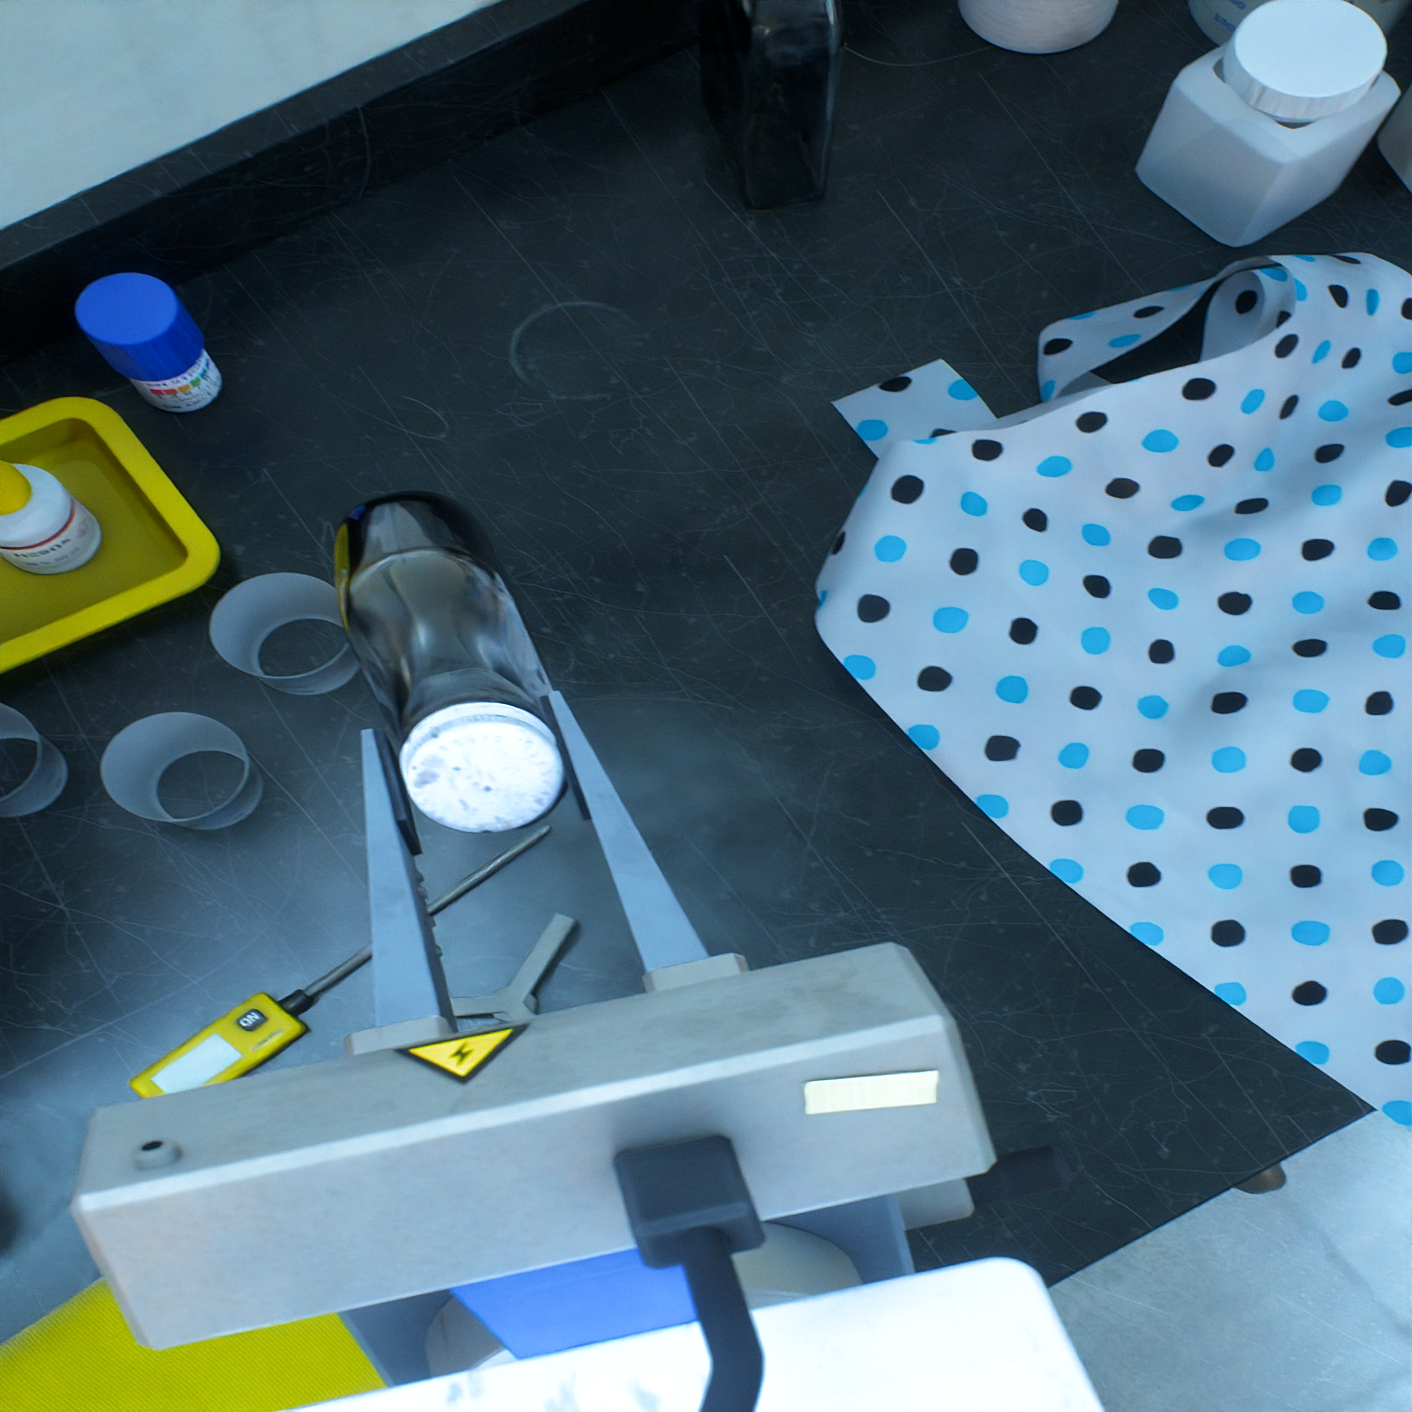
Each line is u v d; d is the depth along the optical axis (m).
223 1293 0.247
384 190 0.961
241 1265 0.246
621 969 0.875
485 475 0.928
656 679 0.905
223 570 0.918
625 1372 0.271
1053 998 0.870
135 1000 0.874
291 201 0.930
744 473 0.927
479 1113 0.244
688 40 0.970
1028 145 0.963
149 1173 0.244
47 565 0.898
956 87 0.971
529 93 0.944
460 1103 0.247
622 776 0.894
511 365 0.940
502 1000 0.856
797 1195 0.251
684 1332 0.274
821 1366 0.268
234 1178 0.242
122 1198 0.242
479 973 0.875
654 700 0.902
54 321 0.926
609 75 0.964
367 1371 0.833
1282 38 0.840
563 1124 0.244
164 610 0.914
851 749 0.896
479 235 0.955
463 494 0.926
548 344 0.942
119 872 0.887
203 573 0.887
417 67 0.887
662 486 0.926
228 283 0.951
